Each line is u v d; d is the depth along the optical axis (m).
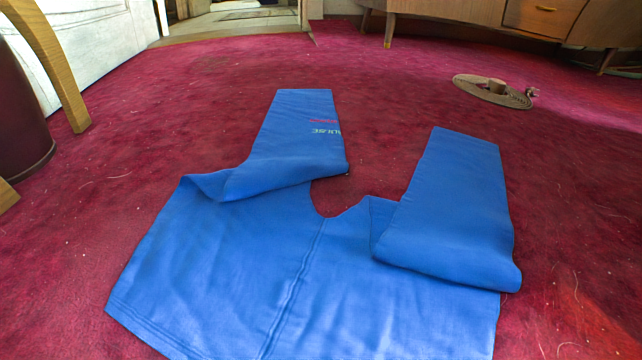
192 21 2.124
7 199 0.308
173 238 0.280
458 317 0.209
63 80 0.425
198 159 0.402
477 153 0.412
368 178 0.365
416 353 0.189
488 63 0.958
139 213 0.312
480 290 0.228
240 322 0.212
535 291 0.221
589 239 0.265
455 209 0.310
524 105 0.604
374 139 0.445
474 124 0.501
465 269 0.231
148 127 0.493
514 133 0.481
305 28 1.292
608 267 0.232
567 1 0.838
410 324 0.209
